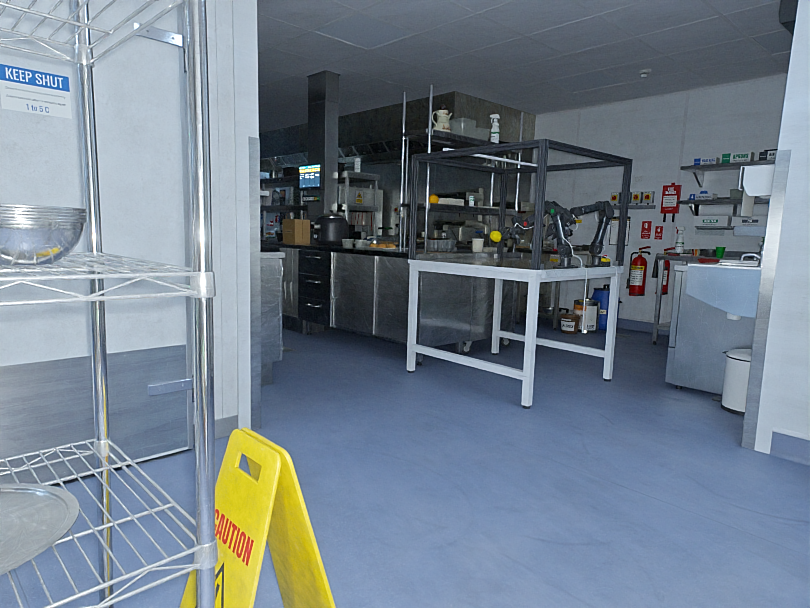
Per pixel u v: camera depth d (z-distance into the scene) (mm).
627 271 6352
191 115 723
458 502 2168
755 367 2801
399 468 2459
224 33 2546
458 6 3787
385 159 9087
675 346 3882
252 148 2686
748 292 2873
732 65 4948
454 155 3626
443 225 7671
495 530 1975
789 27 2909
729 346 3638
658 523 2070
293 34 4435
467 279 4573
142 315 2360
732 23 4001
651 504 2214
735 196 5520
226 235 2660
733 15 3865
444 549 1848
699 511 2175
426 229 4208
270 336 3677
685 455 2726
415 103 6457
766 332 2757
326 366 4238
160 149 2333
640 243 6223
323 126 5474
